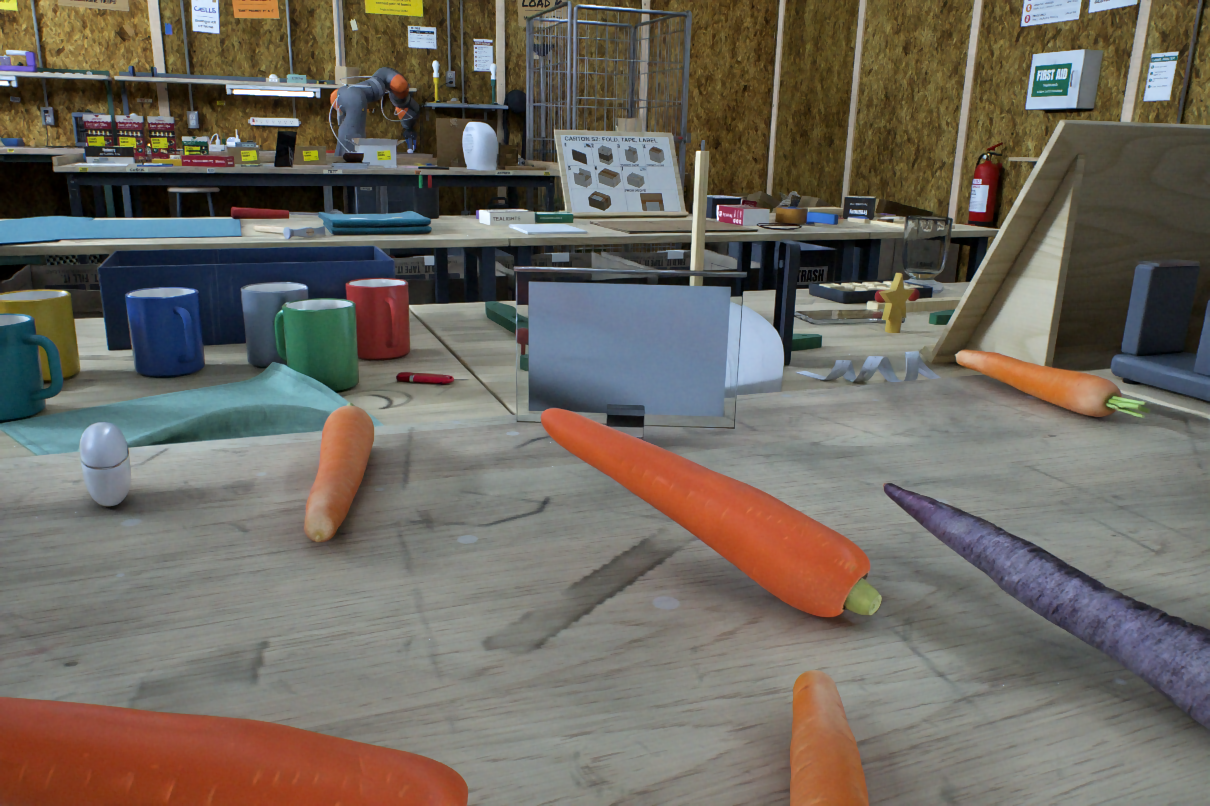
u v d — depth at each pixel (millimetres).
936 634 448
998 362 911
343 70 6616
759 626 451
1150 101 4786
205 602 462
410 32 6949
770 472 663
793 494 622
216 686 393
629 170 3337
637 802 329
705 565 515
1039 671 418
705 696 393
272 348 1074
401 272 3857
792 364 1164
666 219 3277
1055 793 339
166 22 6376
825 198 7505
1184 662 373
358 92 5816
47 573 489
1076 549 546
